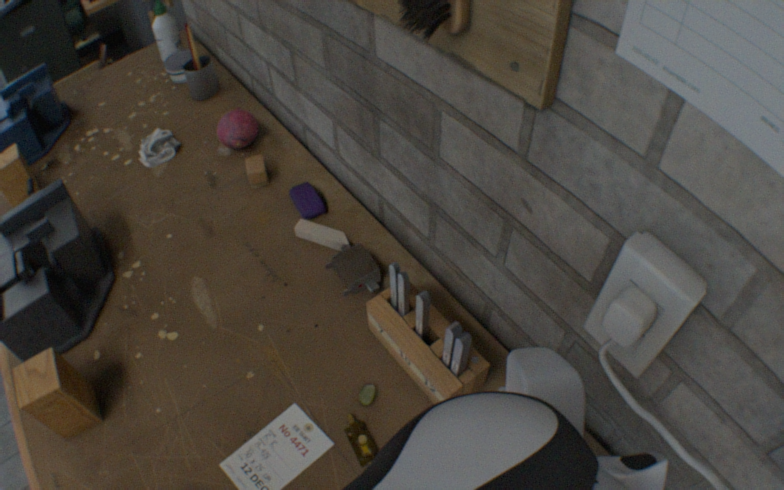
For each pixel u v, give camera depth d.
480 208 0.528
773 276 0.260
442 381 0.524
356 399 0.575
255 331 0.635
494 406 0.212
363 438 0.524
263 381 0.589
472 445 0.188
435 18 0.355
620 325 0.334
